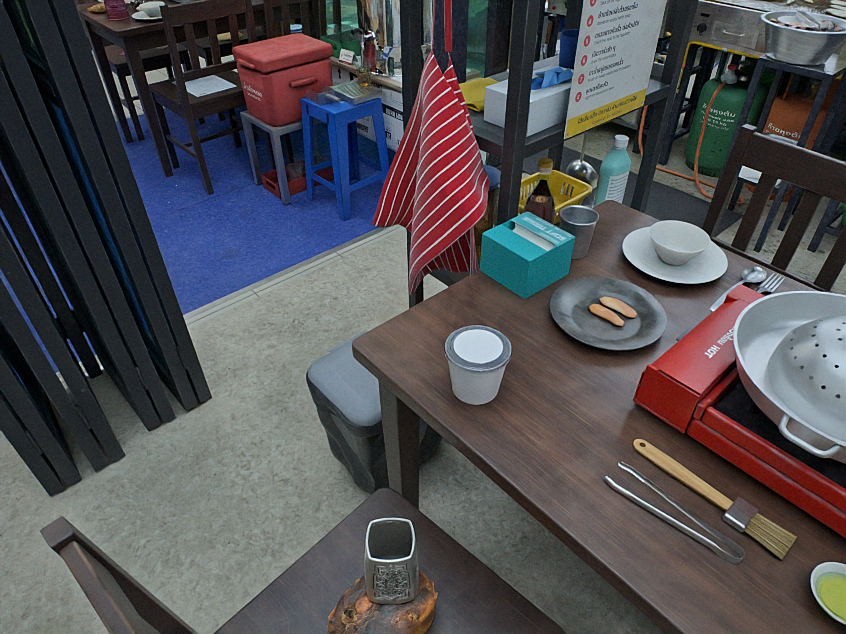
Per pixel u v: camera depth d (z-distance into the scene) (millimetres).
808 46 2031
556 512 742
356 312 2224
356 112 2514
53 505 1593
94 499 1608
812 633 623
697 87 3381
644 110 3054
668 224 1171
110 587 569
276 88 2534
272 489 1633
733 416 785
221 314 2221
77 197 1315
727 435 761
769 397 682
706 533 717
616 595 1397
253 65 2492
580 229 1122
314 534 1527
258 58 2459
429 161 1166
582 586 1416
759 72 2197
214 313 2226
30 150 1208
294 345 2086
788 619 635
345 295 2305
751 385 718
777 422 695
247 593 1408
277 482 1650
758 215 1408
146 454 1725
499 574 1441
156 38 2740
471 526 1542
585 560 715
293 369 1994
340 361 1465
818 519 709
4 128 1158
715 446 784
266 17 2710
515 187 1184
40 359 1397
